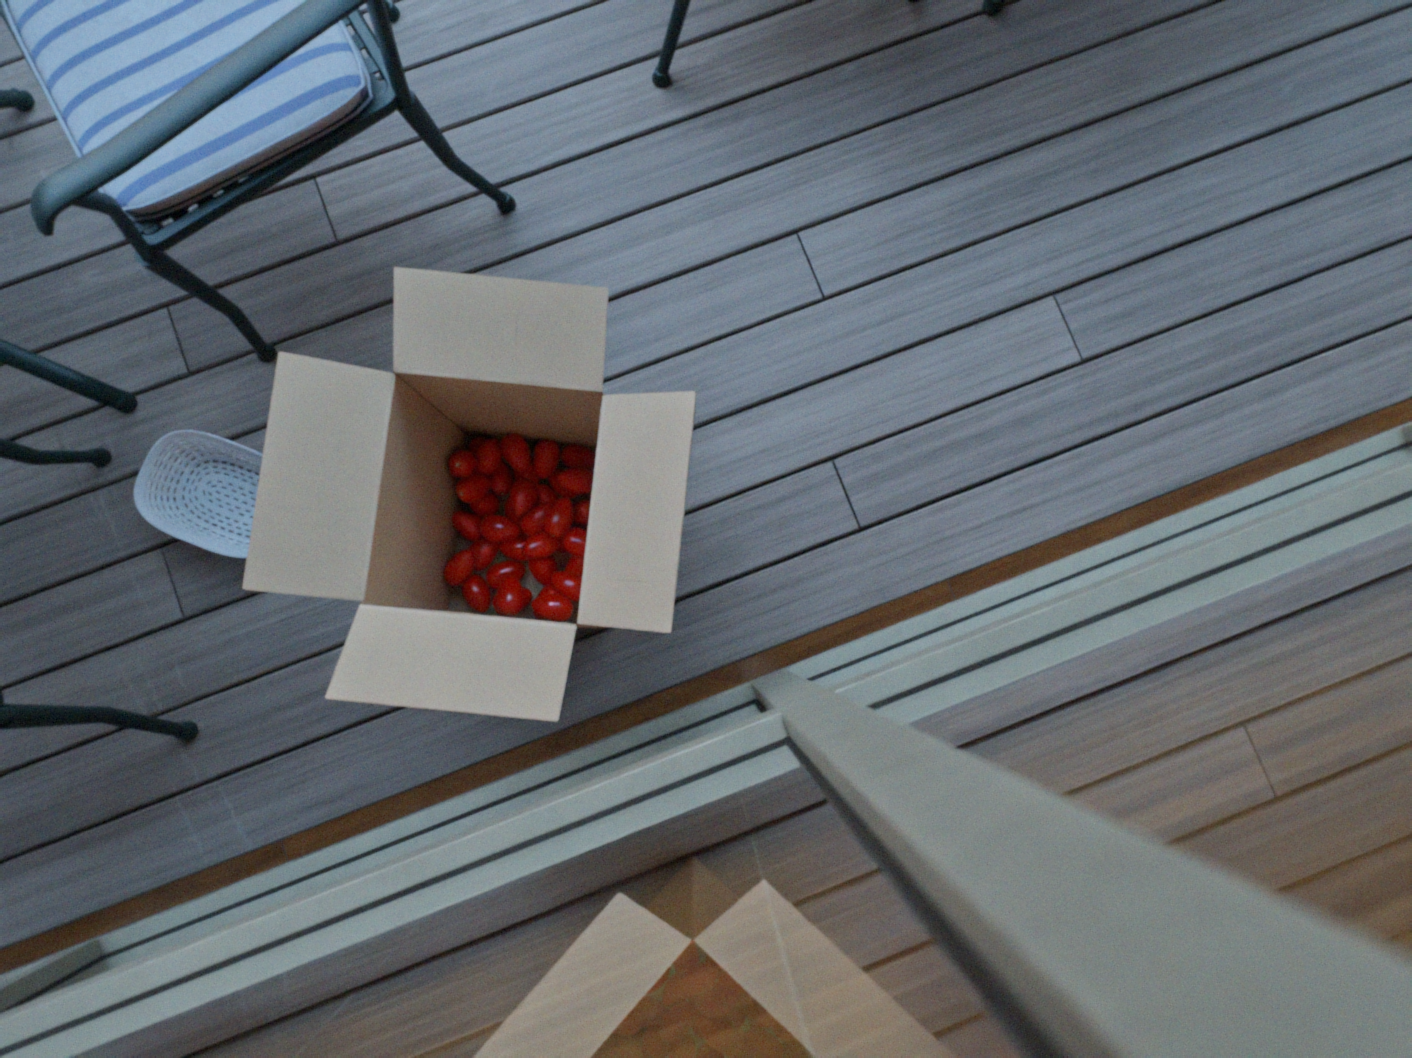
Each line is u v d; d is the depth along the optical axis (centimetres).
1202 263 180.3
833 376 179.4
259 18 134.5
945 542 173.6
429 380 133.9
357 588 127.5
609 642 171.2
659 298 179.0
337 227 180.4
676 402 125.2
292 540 124.4
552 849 105.6
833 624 172.1
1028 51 185.4
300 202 181.0
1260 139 183.6
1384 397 177.2
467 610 171.1
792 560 173.2
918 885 45.0
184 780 168.0
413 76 184.1
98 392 170.1
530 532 166.5
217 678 170.1
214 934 105.6
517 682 120.7
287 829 167.0
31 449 155.9
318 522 125.9
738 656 170.9
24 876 165.9
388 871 105.3
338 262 179.6
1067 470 175.3
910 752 60.3
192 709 169.5
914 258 180.1
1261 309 179.2
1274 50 185.5
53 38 134.3
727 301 179.0
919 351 177.9
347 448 128.1
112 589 172.0
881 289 179.3
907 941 68.3
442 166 181.9
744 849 110.5
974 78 184.6
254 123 133.1
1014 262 180.1
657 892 106.0
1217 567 109.1
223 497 173.4
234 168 134.0
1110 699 117.0
